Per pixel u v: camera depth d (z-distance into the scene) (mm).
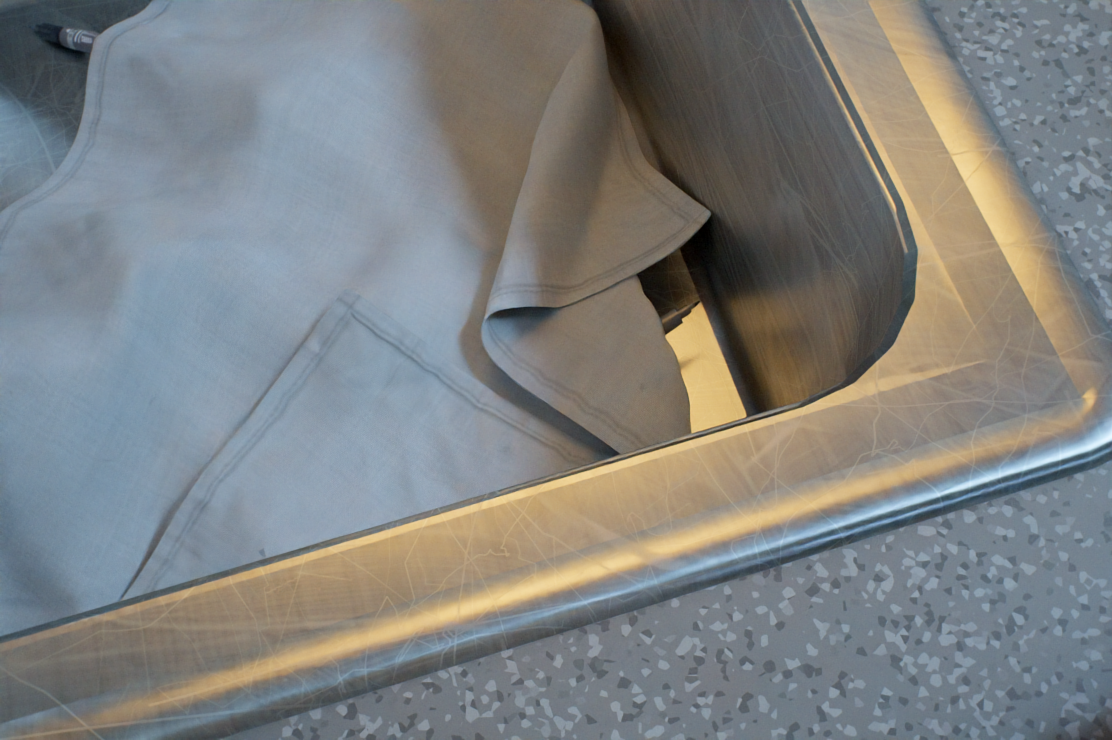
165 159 545
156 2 601
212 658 291
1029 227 336
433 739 284
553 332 482
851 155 361
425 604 295
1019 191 342
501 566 299
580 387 470
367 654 289
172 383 472
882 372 320
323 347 467
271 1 586
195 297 471
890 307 345
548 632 293
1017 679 288
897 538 303
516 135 555
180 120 544
